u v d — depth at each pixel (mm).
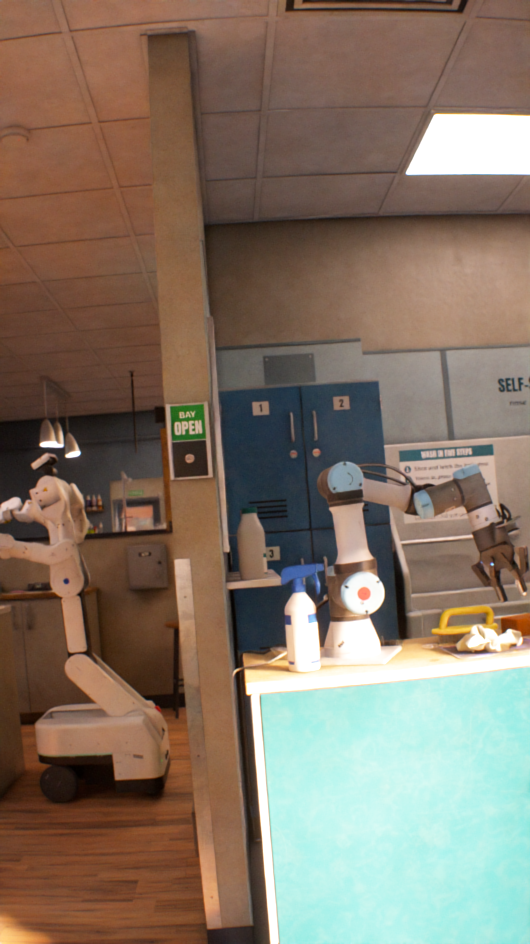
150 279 4823
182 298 2259
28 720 5433
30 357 6561
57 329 5771
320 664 1838
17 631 5416
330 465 3159
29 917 2412
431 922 1663
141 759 3684
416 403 3959
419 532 3877
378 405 3182
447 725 1697
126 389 8373
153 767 3687
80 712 4041
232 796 2167
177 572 2204
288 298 3982
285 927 1652
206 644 2195
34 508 4377
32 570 5831
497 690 1706
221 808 2163
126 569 5856
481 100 2859
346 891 1663
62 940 2249
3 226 3759
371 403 3182
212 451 2232
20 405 8778
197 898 2562
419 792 1684
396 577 3264
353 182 3605
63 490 3809
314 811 1674
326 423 3170
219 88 2696
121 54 2417
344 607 1806
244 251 3991
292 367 3645
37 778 4093
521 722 1702
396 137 3163
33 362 6754
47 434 7318
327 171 3469
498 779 1692
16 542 3731
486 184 3680
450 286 4016
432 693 1700
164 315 2254
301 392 3175
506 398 3977
